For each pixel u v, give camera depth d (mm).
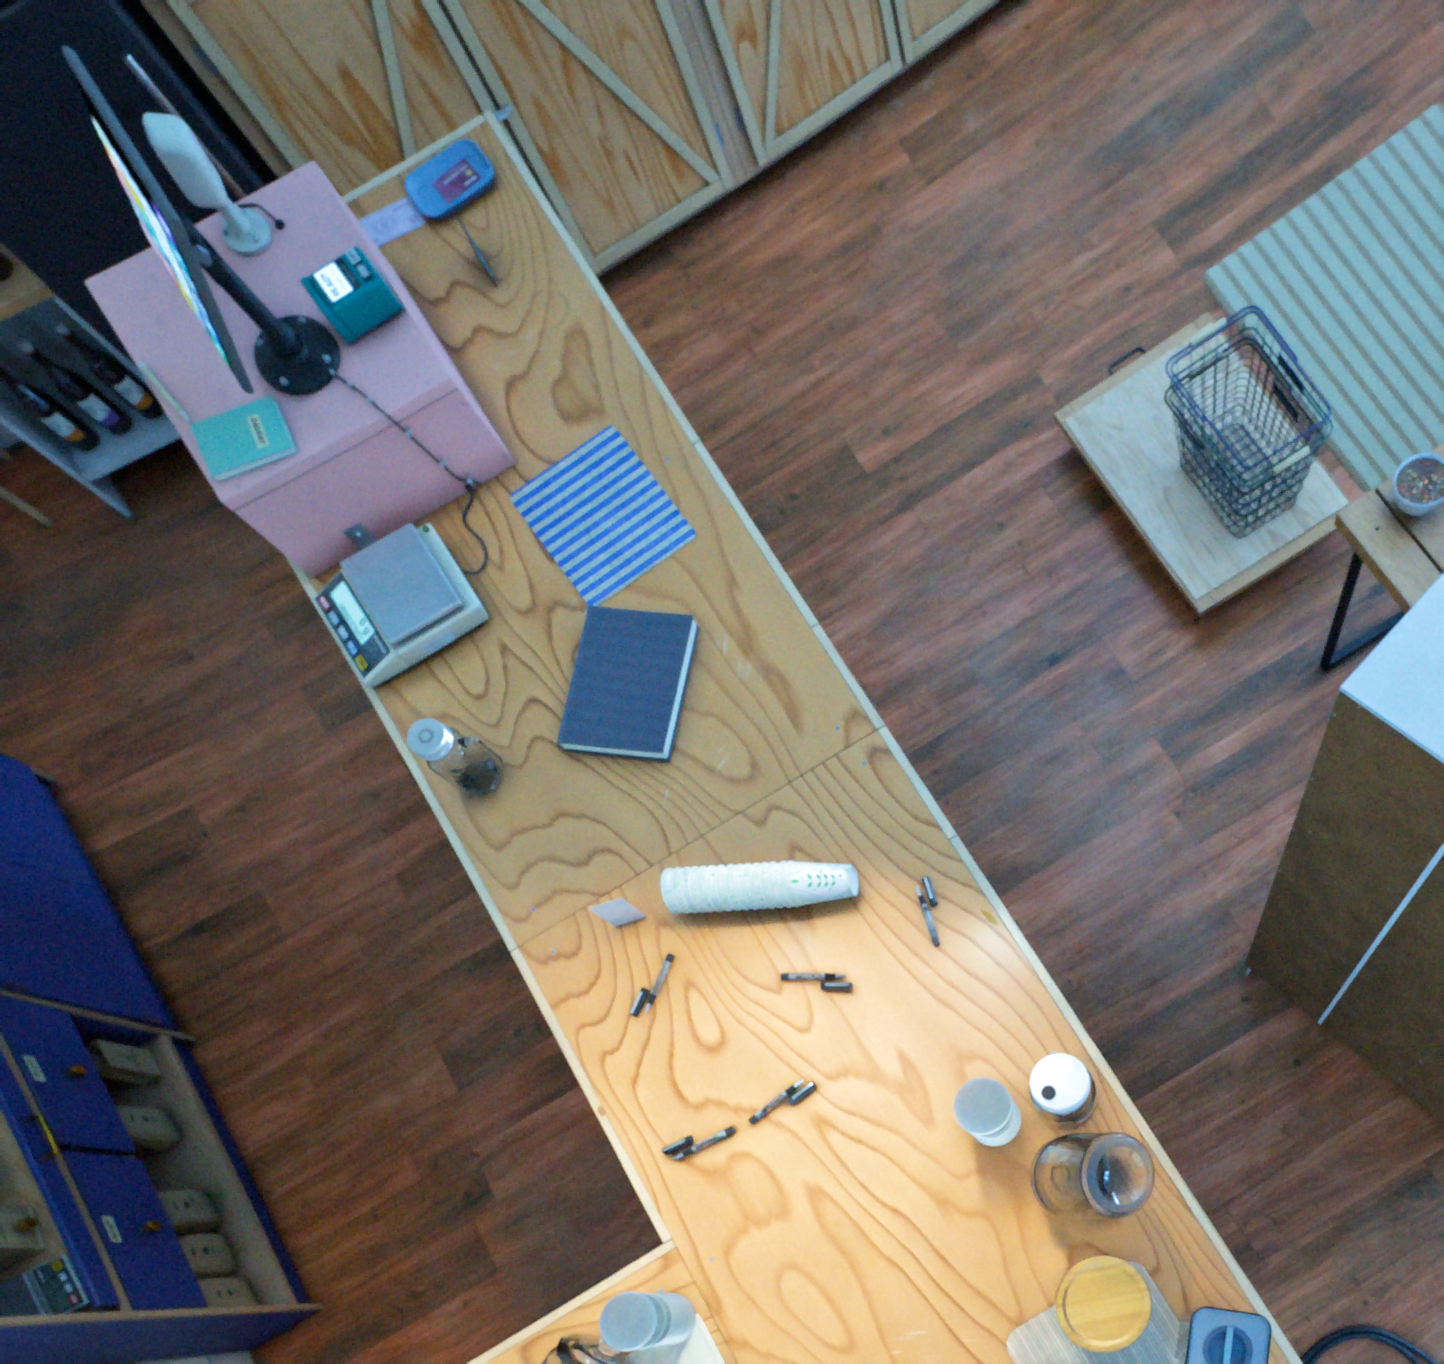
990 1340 1414
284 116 2478
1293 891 1877
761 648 1643
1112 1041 2491
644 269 3023
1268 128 2889
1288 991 2342
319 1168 2640
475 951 2707
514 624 1696
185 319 1652
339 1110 2664
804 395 2906
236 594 2964
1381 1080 2409
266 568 2971
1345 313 2765
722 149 2912
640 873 1597
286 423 1609
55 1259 2096
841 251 2970
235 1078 2707
